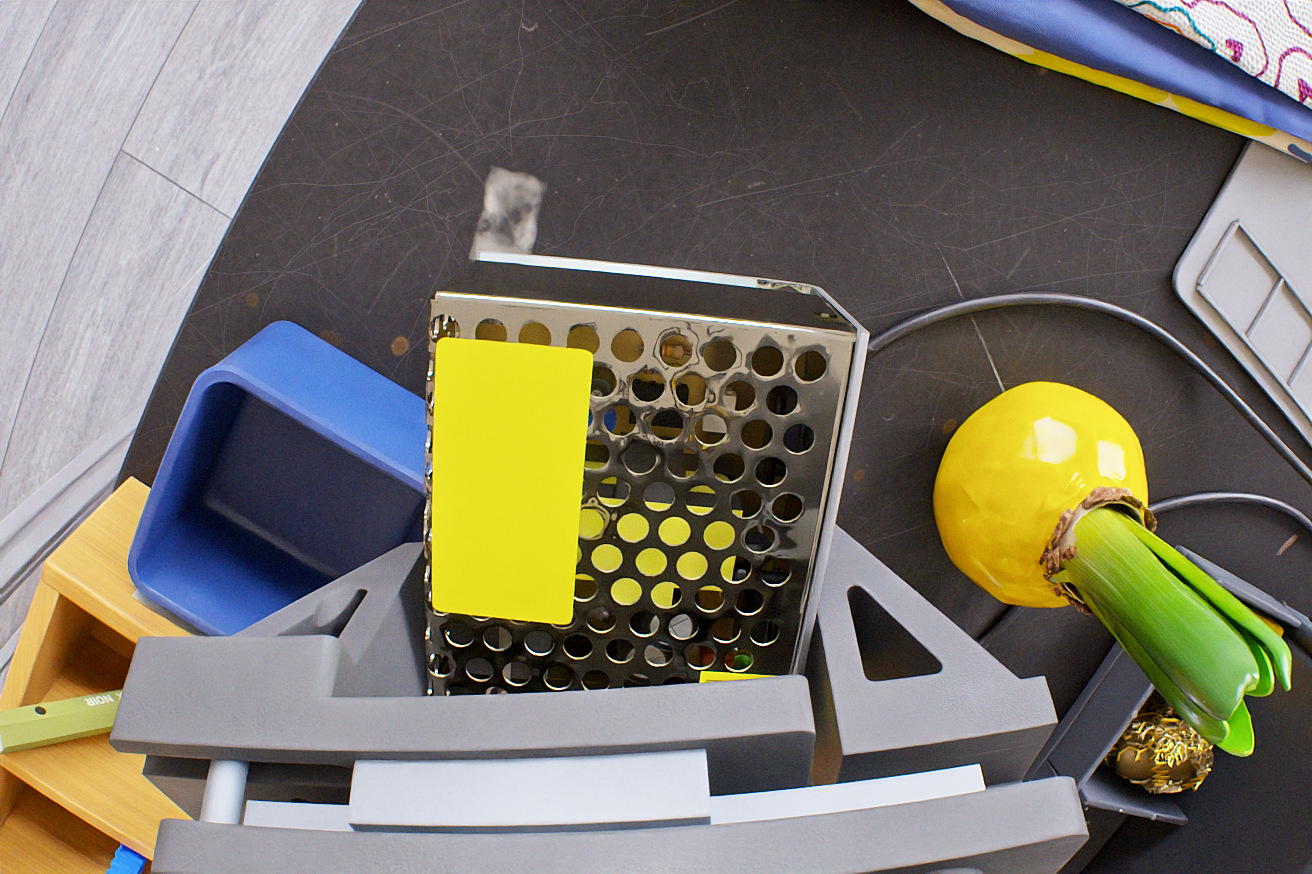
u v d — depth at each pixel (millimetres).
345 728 95
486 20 207
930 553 276
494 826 89
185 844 84
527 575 128
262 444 239
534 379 118
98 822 199
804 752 97
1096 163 235
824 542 127
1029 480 217
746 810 94
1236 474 280
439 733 94
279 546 250
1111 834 325
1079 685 305
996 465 222
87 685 234
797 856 82
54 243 875
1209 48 208
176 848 83
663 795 91
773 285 150
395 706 97
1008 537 221
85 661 241
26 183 842
